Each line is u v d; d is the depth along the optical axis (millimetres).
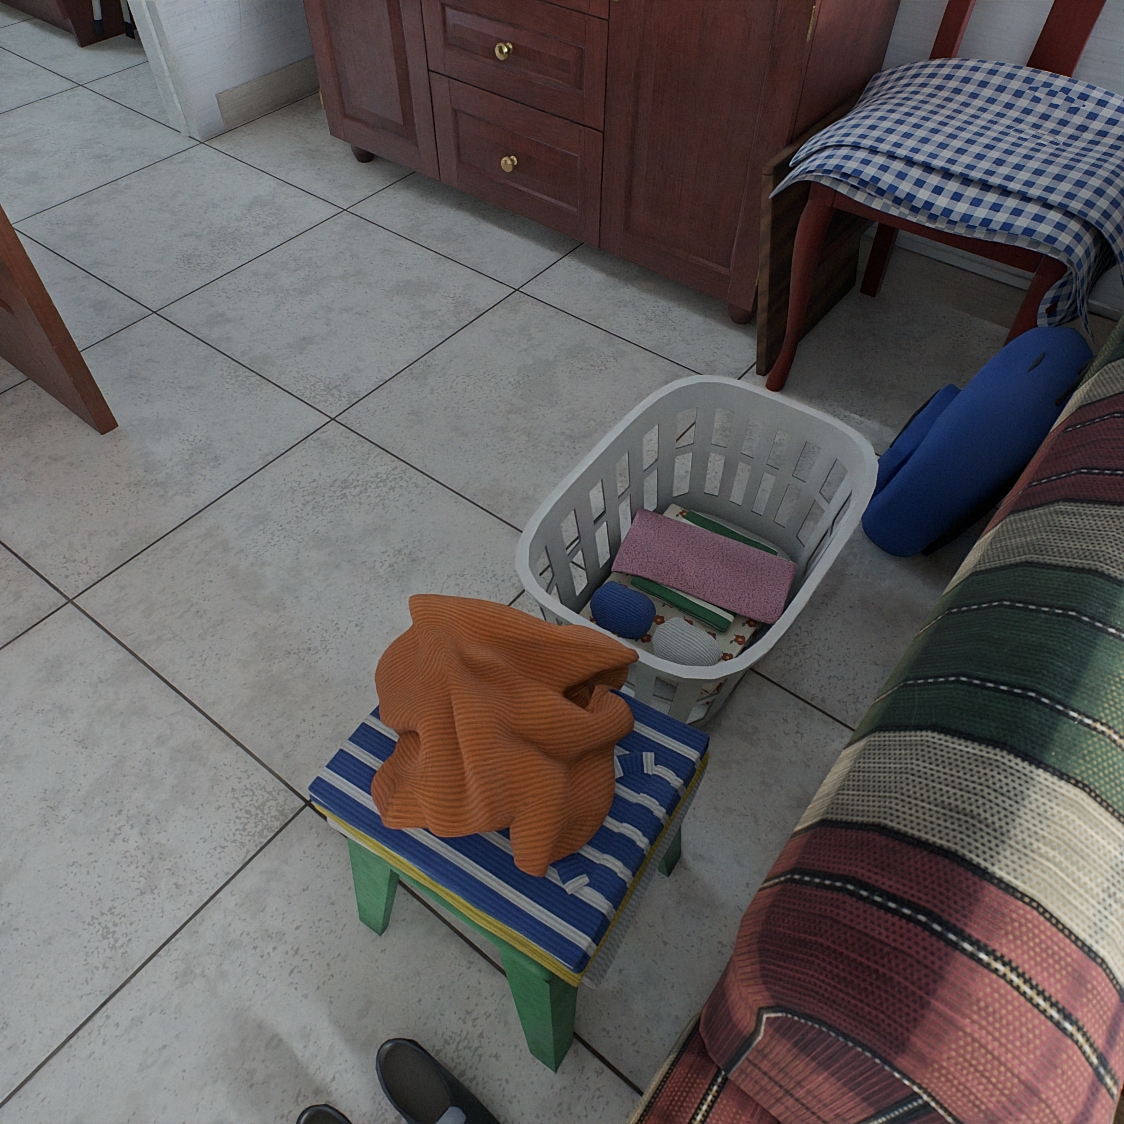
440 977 1052
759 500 1564
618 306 1946
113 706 1288
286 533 1507
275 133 2465
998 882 353
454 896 798
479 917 787
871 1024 334
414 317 1915
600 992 1043
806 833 419
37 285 1424
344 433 1672
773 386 1751
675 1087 487
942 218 1303
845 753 460
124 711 1283
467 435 1671
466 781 756
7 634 1370
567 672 849
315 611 1400
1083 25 1437
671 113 1648
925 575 1455
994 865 358
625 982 1050
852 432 1295
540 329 1890
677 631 1246
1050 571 468
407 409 1718
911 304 1953
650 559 1372
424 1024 1020
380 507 1548
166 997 1039
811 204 1462
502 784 755
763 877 1131
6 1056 1002
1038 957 337
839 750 1247
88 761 1232
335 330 1882
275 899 1111
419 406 1724
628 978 1053
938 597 1425
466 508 1548
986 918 344
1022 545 498
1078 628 433
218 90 2412
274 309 1929
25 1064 997
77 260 2044
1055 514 503
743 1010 413
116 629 1376
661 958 1067
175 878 1128
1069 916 349
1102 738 393
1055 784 379
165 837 1162
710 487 1584
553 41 1720
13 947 1075
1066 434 581
